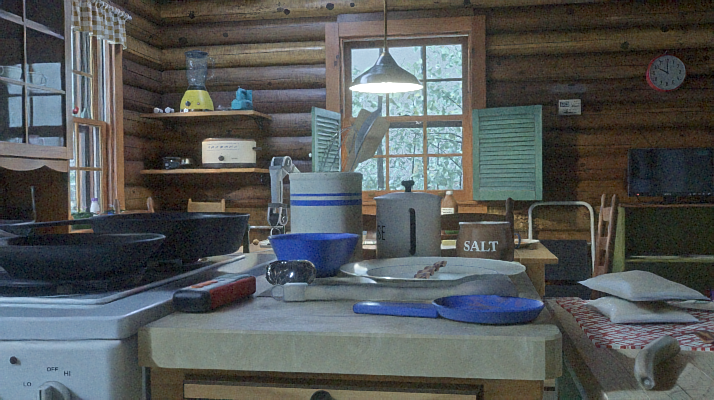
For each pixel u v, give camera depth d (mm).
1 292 928
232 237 1115
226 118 4365
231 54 4517
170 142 4607
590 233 4179
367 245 3510
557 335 667
